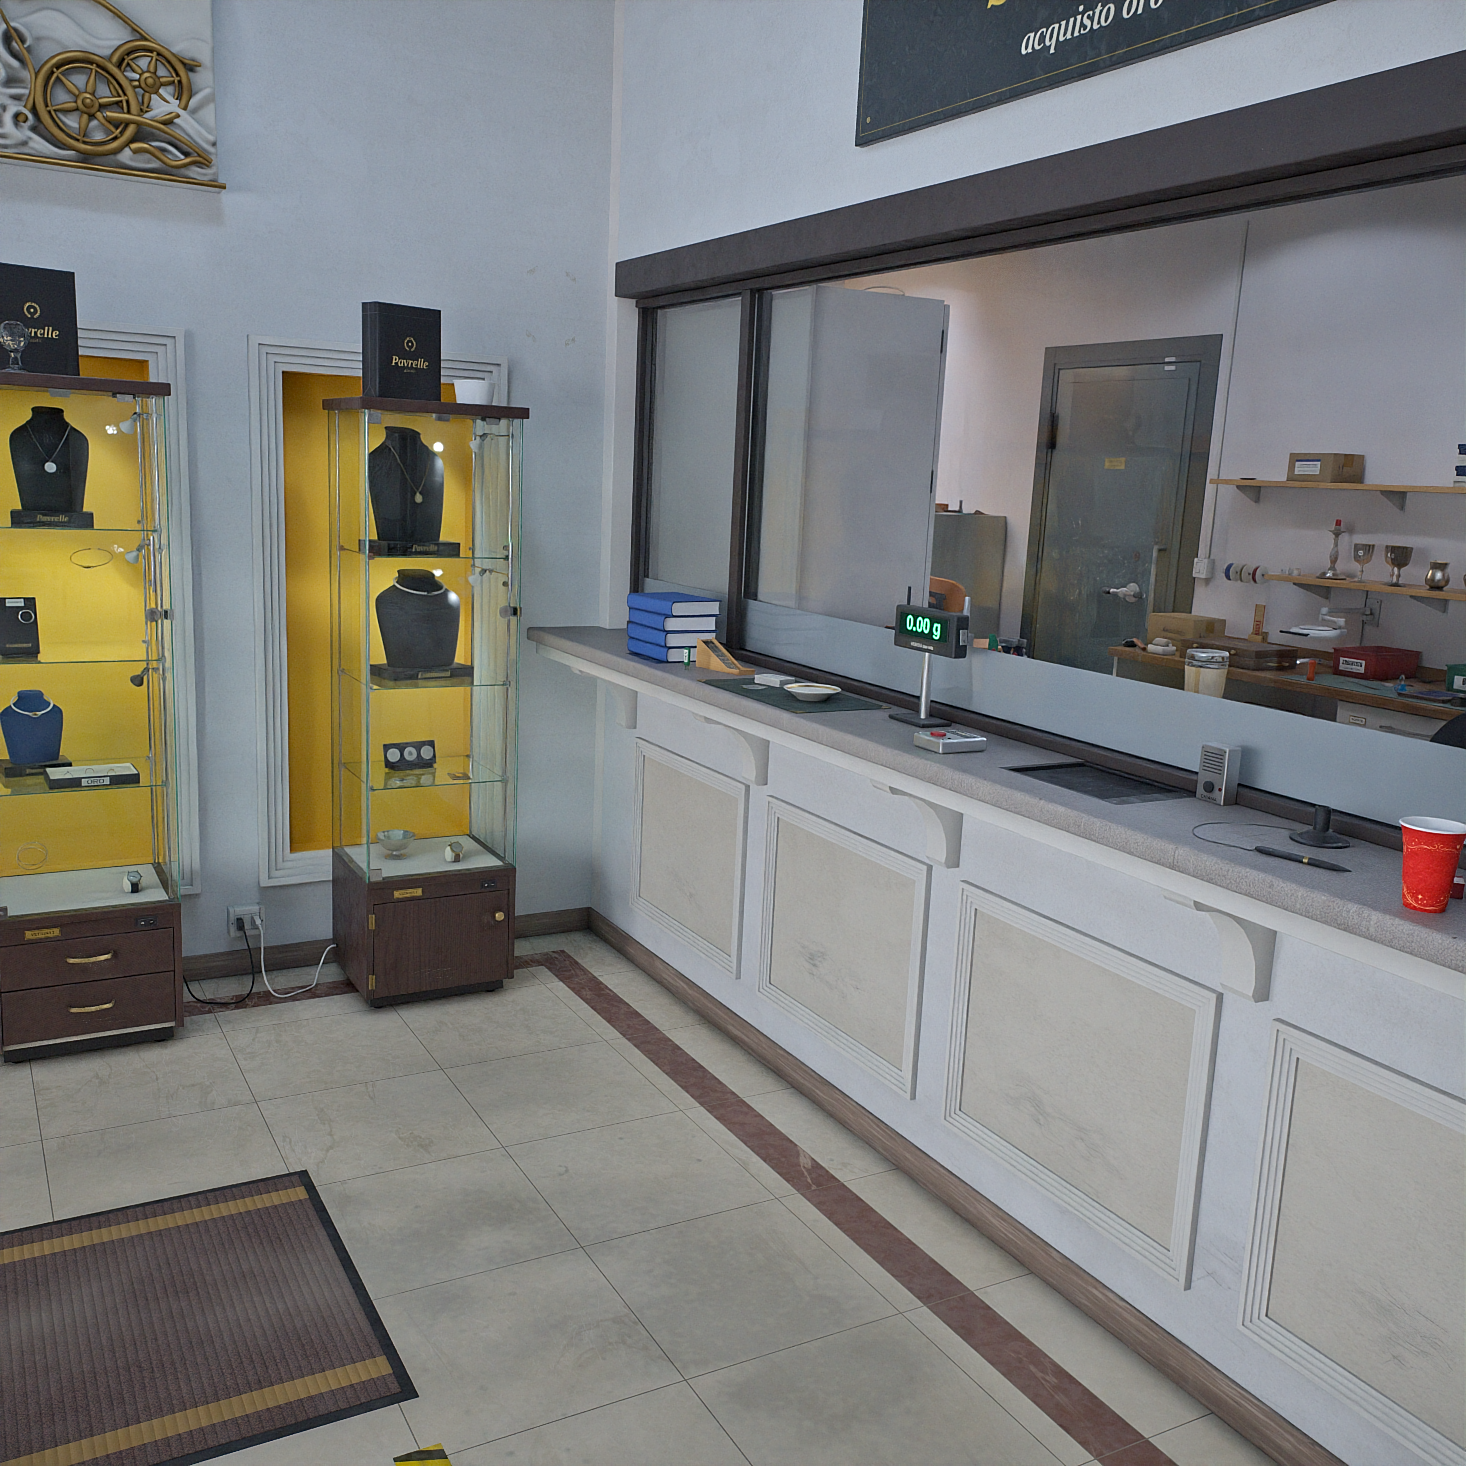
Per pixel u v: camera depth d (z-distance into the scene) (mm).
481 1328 2487
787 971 3515
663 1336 2487
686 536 4173
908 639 2978
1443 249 5119
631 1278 2657
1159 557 6358
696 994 3939
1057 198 2526
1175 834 2119
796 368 3593
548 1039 3720
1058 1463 2221
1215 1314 2357
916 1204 2972
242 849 4020
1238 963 2220
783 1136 3243
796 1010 3469
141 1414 2234
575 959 4321
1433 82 1900
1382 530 5382
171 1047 3574
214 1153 3055
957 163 2779
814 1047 3424
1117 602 6598
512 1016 3862
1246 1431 2299
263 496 3840
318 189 3790
